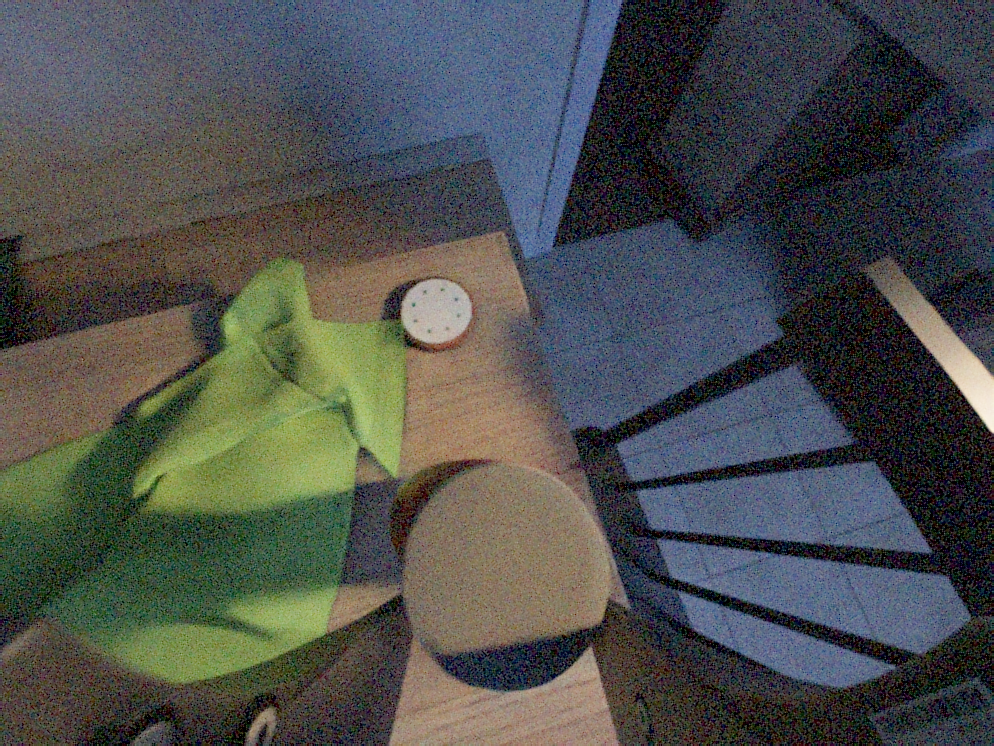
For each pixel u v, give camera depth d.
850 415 0.235
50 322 0.615
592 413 1.046
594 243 1.193
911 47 0.599
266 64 0.530
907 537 0.963
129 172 0.617
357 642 0.078
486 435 0.281
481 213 0.677
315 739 0.061
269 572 0.240
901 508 0.983
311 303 0.309
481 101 0.670
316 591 0.246
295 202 0.682
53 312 0.620
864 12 0.626
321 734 0.063
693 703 0.060
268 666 0.064
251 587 0.234
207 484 0.250
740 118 0.885
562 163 0.846
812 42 0.704
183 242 0.657
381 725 0.091
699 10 1.489
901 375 0.200
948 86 1.140
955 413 0.184
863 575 0.939
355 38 0.530
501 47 0.593
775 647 0.895
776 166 0.940
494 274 0.318
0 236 0.657
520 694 0.237
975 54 0.548
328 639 0.078
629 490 0.521
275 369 0.280
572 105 0.707
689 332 1.114
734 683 0.055
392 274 0.317
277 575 0.242
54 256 0.653
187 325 0.303
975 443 0.181
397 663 0.104
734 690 0.051
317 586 0.247
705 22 1.471
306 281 0.315
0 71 0.457
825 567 0.943
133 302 0.626
